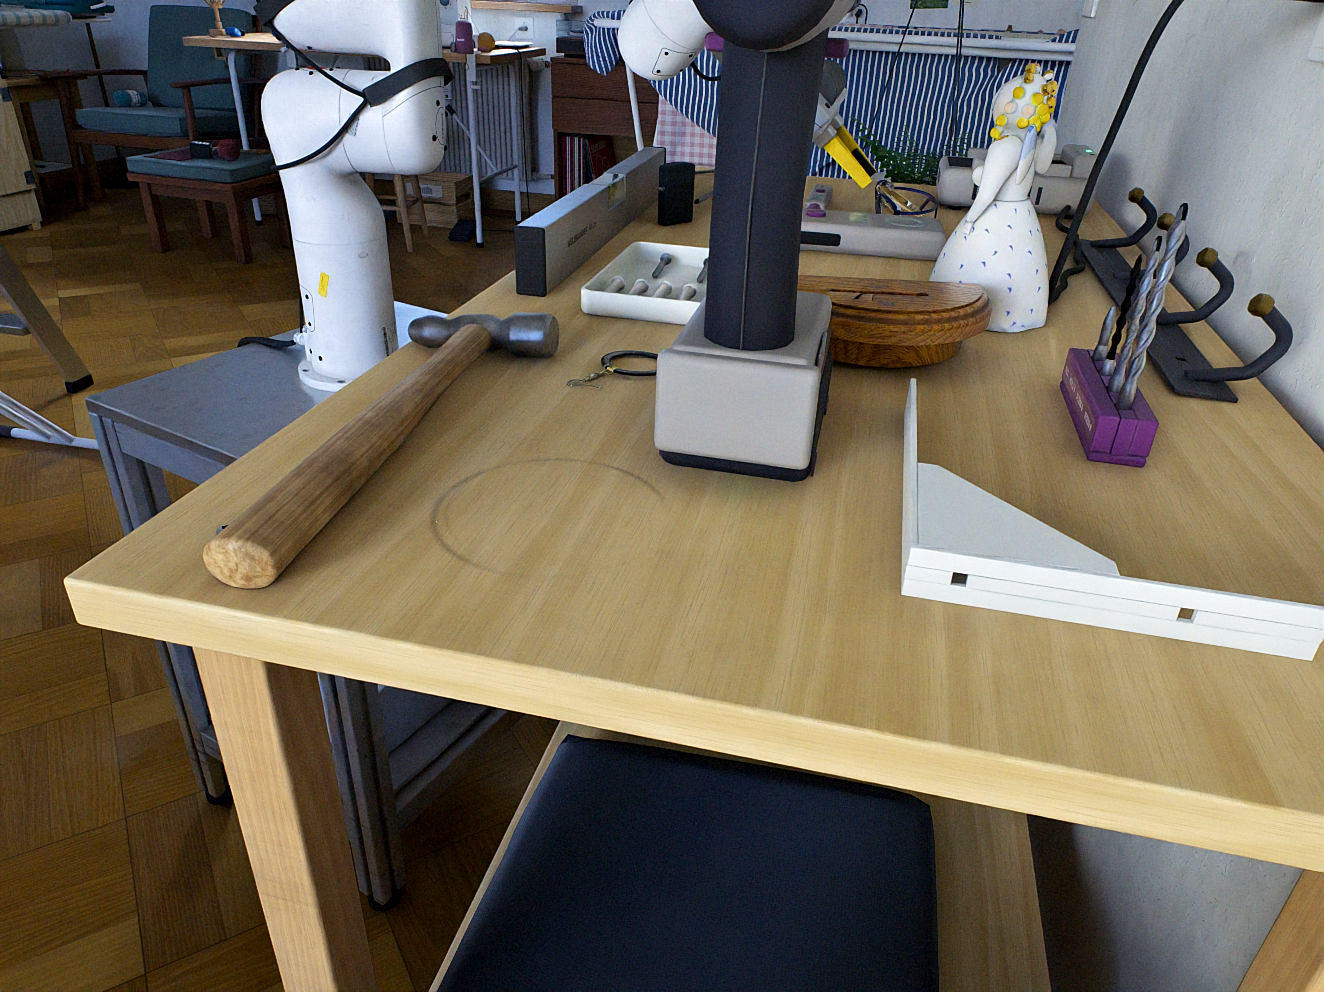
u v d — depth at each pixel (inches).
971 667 12.53
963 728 11.48
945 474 15.69
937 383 21.74
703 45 32.76
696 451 16.42
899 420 19.75
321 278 37.12
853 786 32.70
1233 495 17.28
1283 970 13.94
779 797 32.56
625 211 34.18
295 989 19.82
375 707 37.99
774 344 15.84
